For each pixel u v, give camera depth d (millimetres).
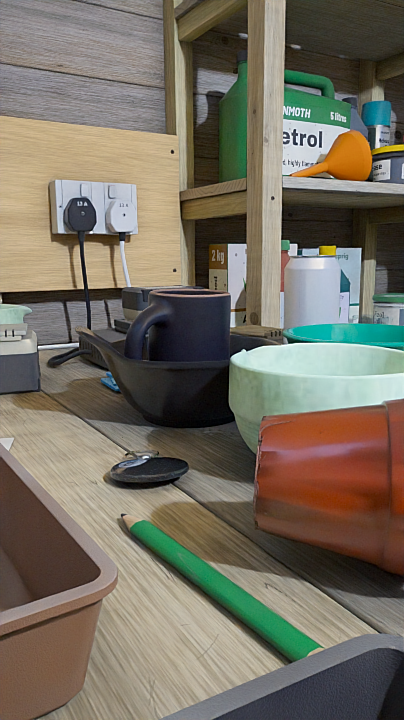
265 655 237
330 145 1090
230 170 1071
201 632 252
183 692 218
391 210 1339
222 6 957
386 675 159
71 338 1116
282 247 1026
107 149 1038
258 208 915
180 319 539
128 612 266
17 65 1000
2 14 975
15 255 986
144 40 1102
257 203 916
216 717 136
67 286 1039
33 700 200
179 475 407
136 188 1077
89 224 981
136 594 280
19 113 1010
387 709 159
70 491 402
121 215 1007
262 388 380
